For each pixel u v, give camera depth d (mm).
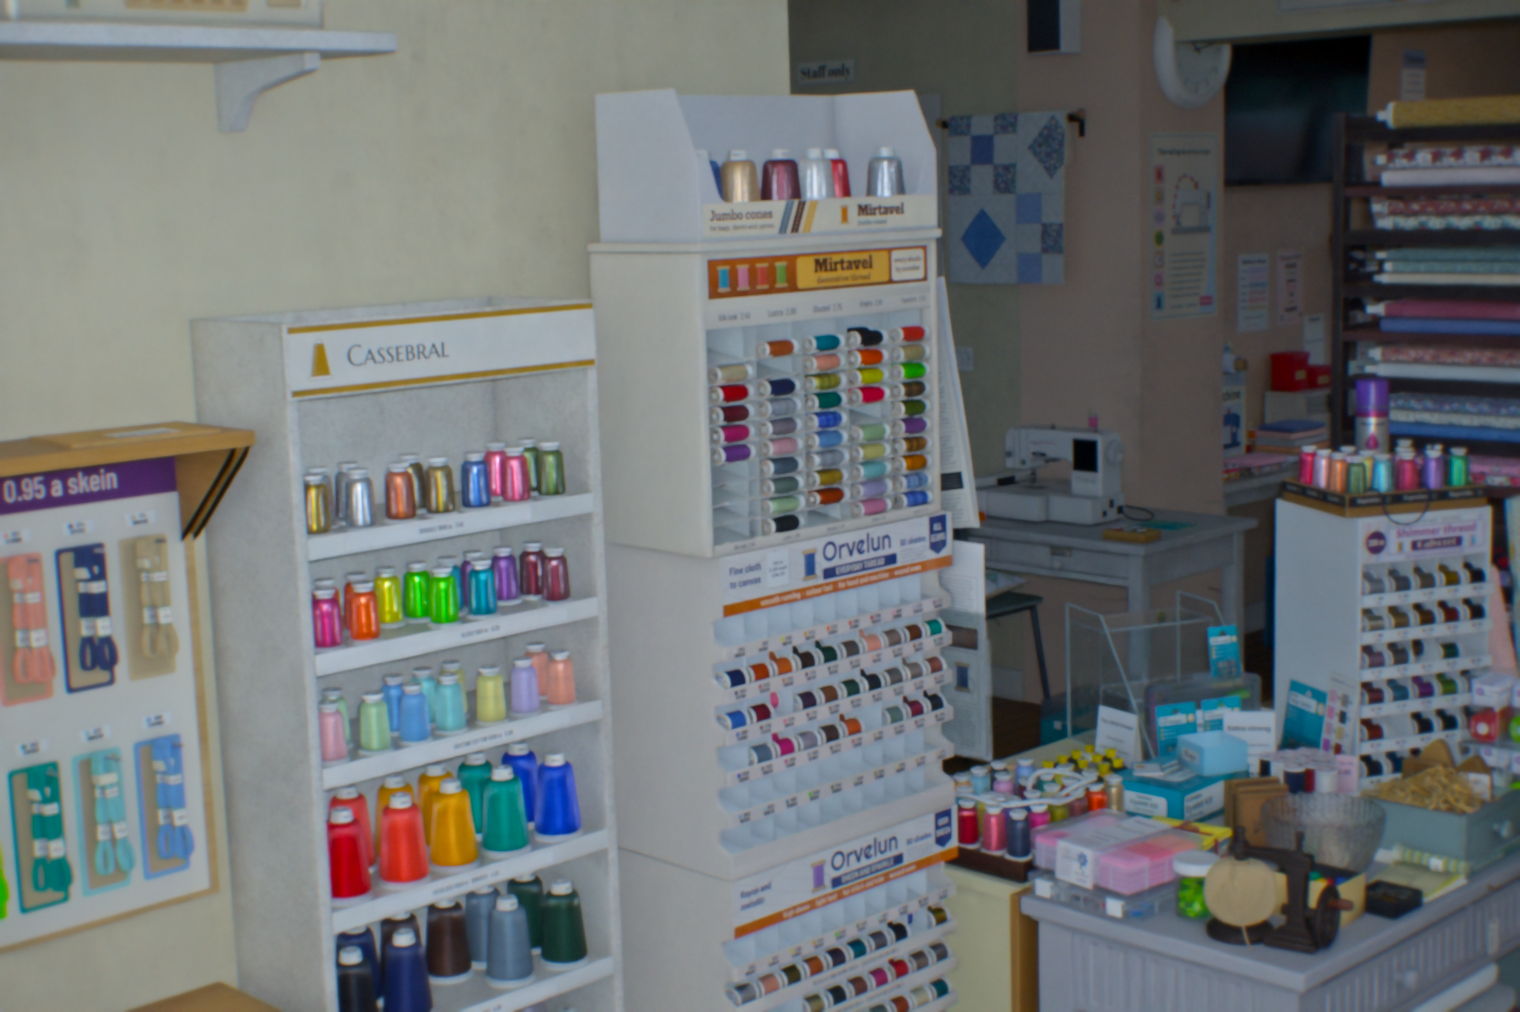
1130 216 6863
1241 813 3368
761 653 2936
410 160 2794
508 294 2927
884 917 3128
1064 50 6847
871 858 3091
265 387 2479
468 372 2625
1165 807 3510
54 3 2206
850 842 3056
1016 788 3586
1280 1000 2915
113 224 2507
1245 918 2976
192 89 2564
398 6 2760
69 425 2491
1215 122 7088
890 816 3118
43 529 2457
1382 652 3644
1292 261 8417
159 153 2541
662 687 2945
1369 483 3677
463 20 2834
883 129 3126
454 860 2707
